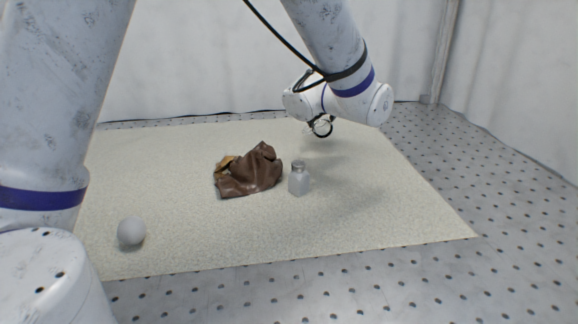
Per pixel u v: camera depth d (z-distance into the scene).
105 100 1.413
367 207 0.875
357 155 1.131
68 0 0.370
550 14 0.983
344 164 1.079
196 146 1.217
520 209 0.855
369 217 0.839
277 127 1.357
